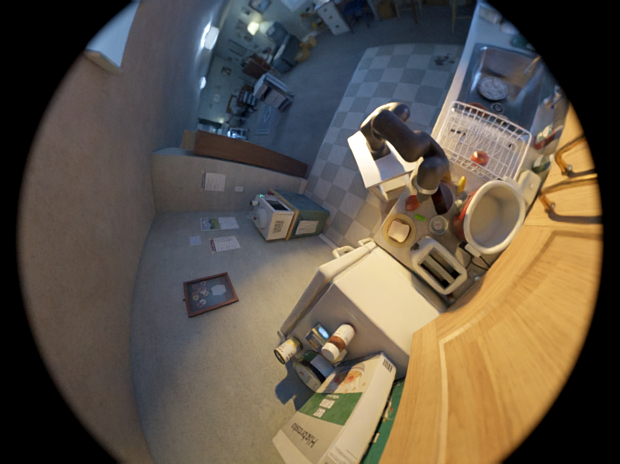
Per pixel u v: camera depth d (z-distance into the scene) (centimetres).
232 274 87.7
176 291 55.7
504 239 19.4
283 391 40.5
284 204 145.2
